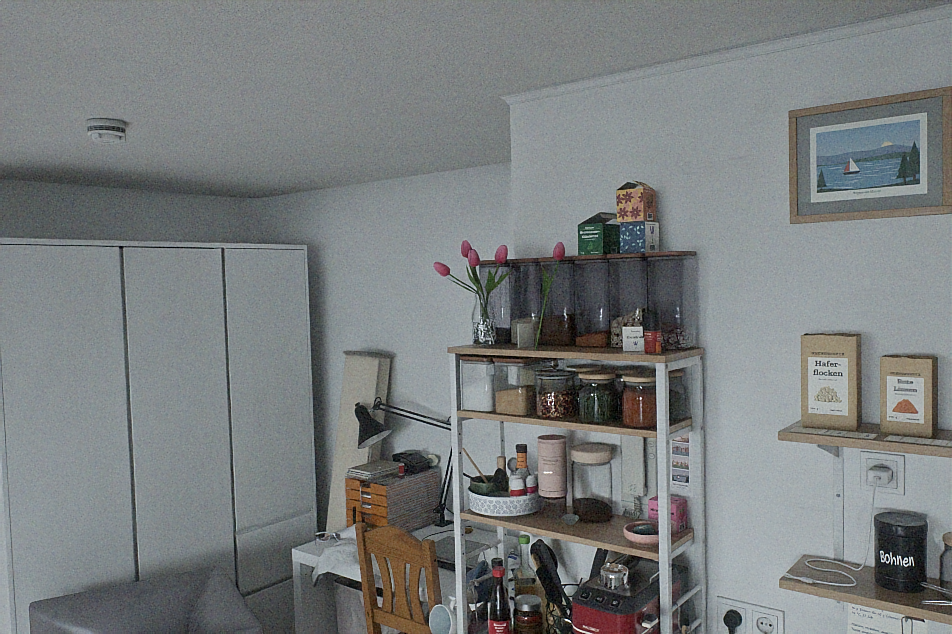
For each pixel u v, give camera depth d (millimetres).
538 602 2005
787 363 1708
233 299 3598
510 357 1924
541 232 2088
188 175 3457
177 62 1732
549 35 1615
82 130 2431
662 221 1872
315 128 2503
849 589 1506
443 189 3565
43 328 2946
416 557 2734
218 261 3535
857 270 1610
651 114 1874
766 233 1721
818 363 1566
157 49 1634
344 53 1701
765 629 1768
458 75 1909
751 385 1760
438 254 3604
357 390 3666
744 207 1748
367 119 2389
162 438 3327
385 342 3850
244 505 3652
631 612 1588
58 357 2990
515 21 1522
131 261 3215
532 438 2142
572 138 2013
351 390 3677
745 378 1767
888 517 1530
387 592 2868
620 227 1821
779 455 1729
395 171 3514
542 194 2079
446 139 2761
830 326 1649
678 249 1850
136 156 2930
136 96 2025
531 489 1979
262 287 3723
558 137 2039
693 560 1869
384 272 3828
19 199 3463
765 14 1520
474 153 3080
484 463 3501
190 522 3434
